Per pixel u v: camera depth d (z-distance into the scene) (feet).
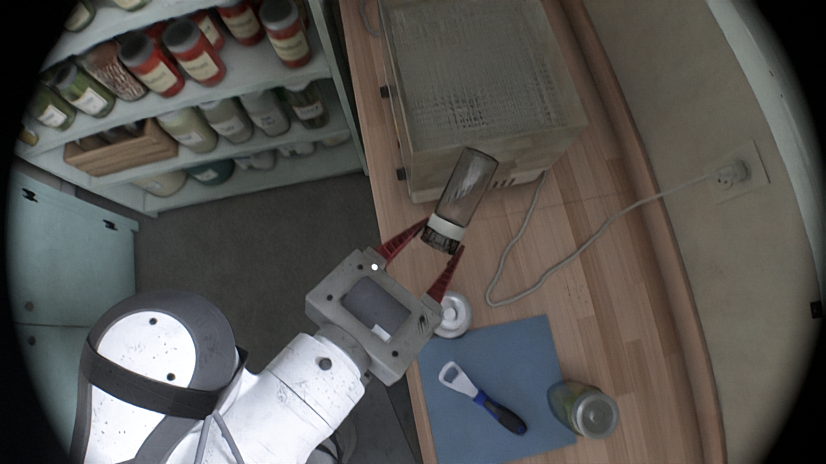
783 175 1.404
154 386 0.633
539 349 2.238
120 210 5.376
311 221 5.380
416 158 1.727
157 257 5.223
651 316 2.301
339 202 5.451
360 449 2.596
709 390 2.021
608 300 2.321
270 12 2.605
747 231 1.674
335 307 1.170
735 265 1.786
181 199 5.087
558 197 2.470
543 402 2.168
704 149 1.862
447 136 1.800
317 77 3.143
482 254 2.376
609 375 2.217
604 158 2.541
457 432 2.125
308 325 5.052
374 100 2.612
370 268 1.275
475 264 2.361
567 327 2.281
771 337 1.585
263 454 0.869
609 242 2.406
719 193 1.797
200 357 0.701
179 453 0.862
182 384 0.668
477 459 2.092
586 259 2.379
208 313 0.783
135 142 3.563
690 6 1.687
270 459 0.874
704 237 1.985
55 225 3.617
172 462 0.845
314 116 3.905
